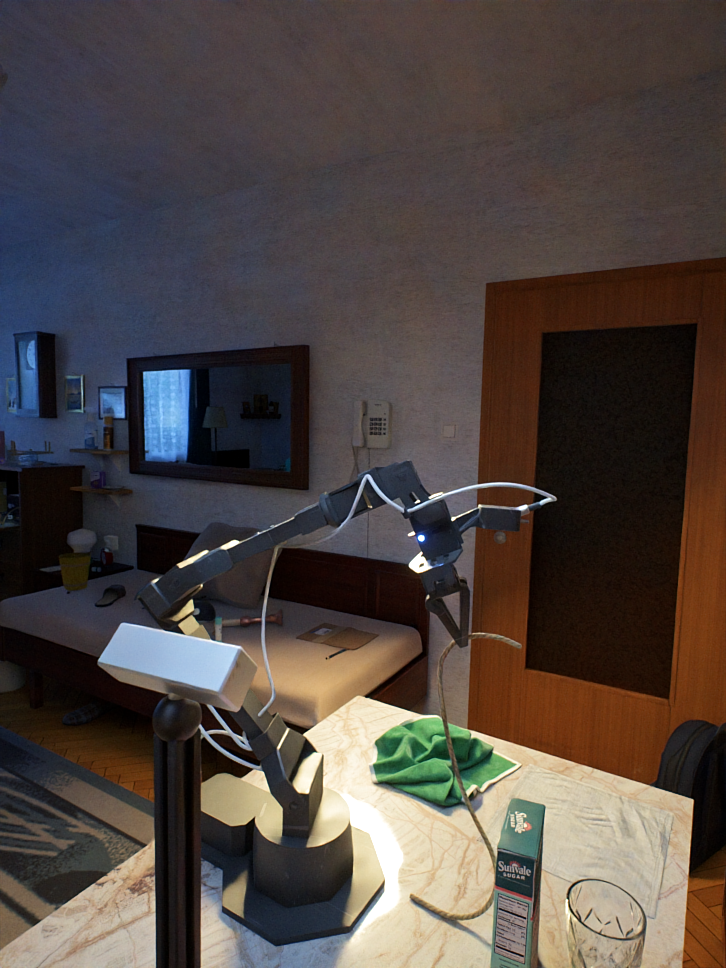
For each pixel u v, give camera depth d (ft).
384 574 8.574
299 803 2.260
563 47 5.974
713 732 6.011
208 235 10.104
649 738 6.992
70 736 8.214
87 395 12.072
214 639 7.580
